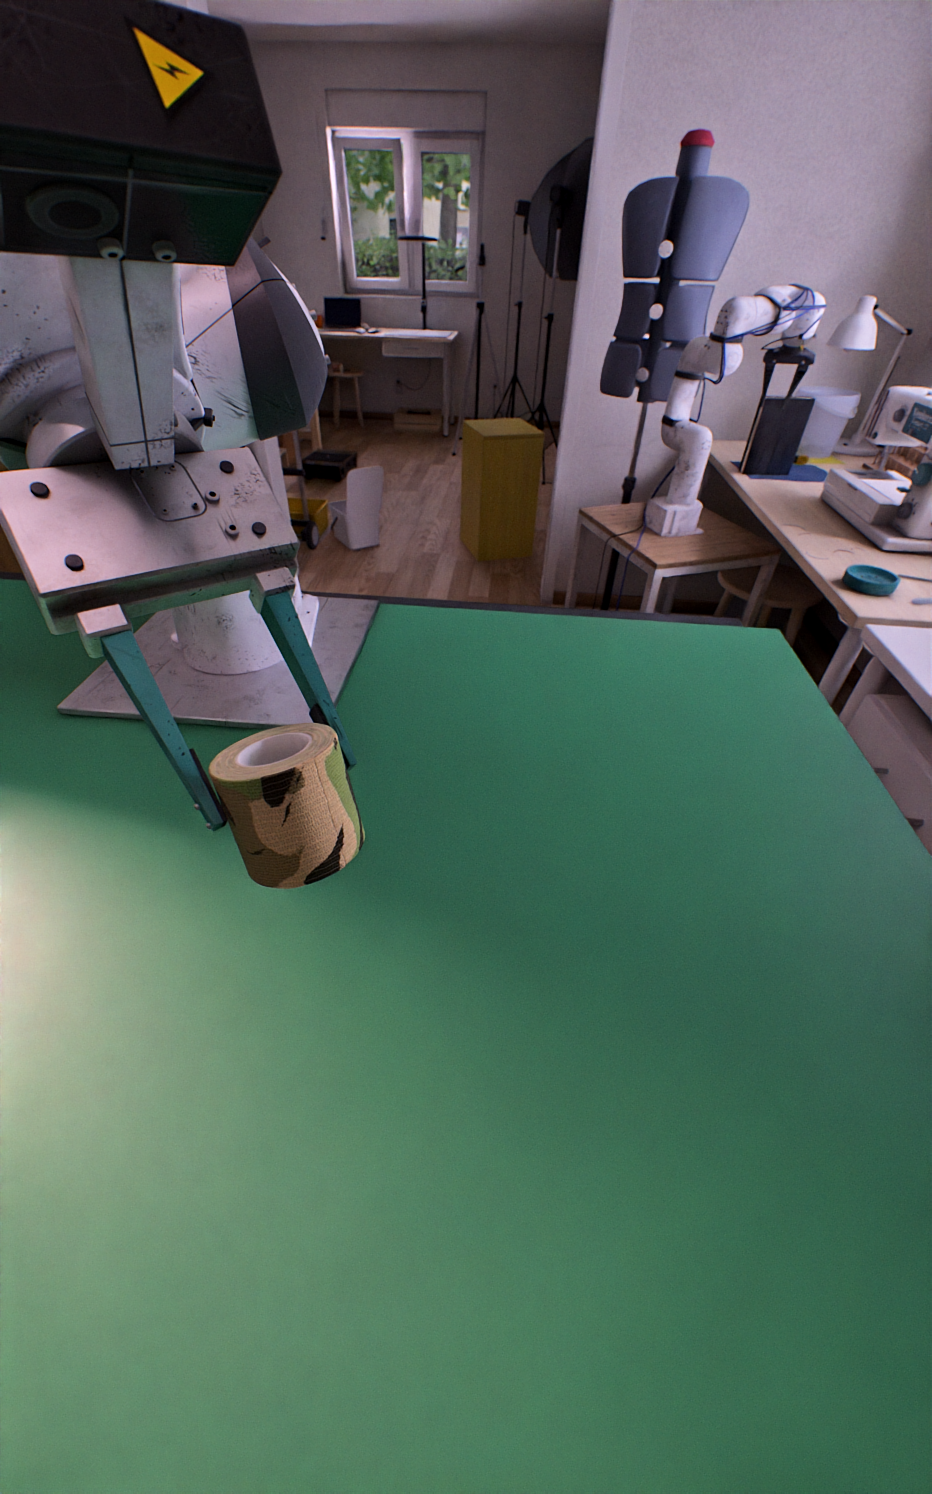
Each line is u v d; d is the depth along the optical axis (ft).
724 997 1.434
